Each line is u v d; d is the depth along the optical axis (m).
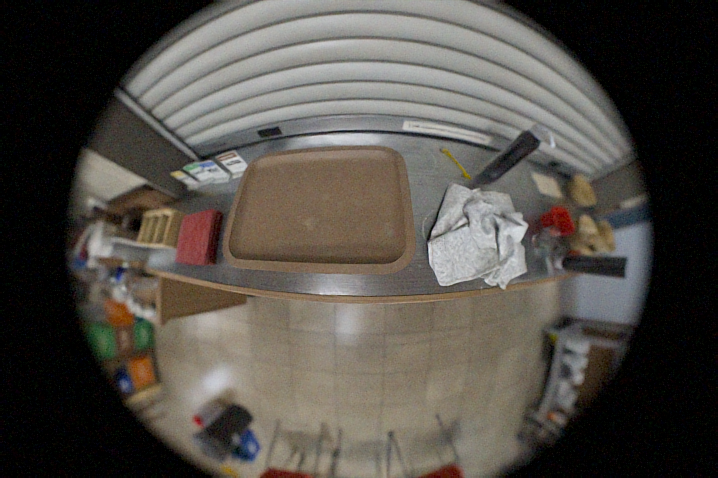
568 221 0.301
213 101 0.246
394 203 0.342
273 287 0.323
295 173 0.373
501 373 0.905
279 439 0.747
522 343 0.969
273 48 0.163
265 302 1.149
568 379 0.564
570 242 0.321
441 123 0.372
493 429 0.686
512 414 0.716
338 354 1.043
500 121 0.311
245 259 0.300
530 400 0.736
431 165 0.400
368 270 0.291
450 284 0.301
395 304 1.141
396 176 0.351
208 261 0.311
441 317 1.100
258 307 1.137
